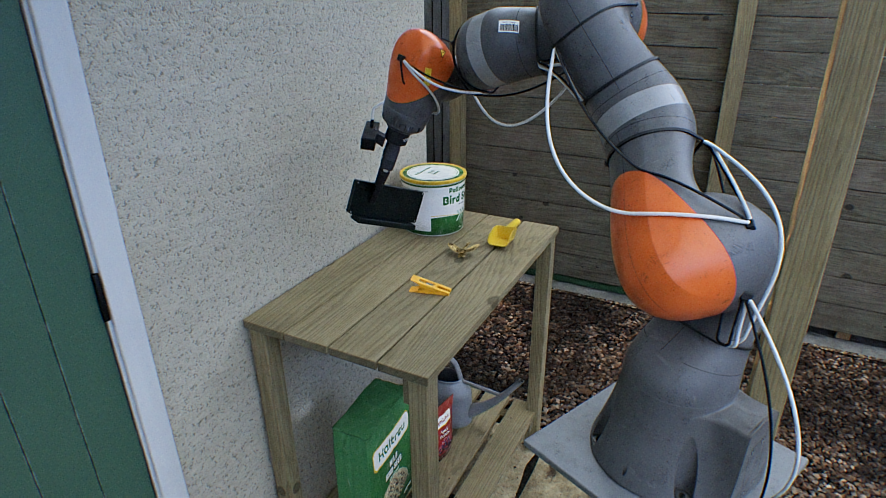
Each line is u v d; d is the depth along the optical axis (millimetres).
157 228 1051
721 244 721
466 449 1843
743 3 2316
